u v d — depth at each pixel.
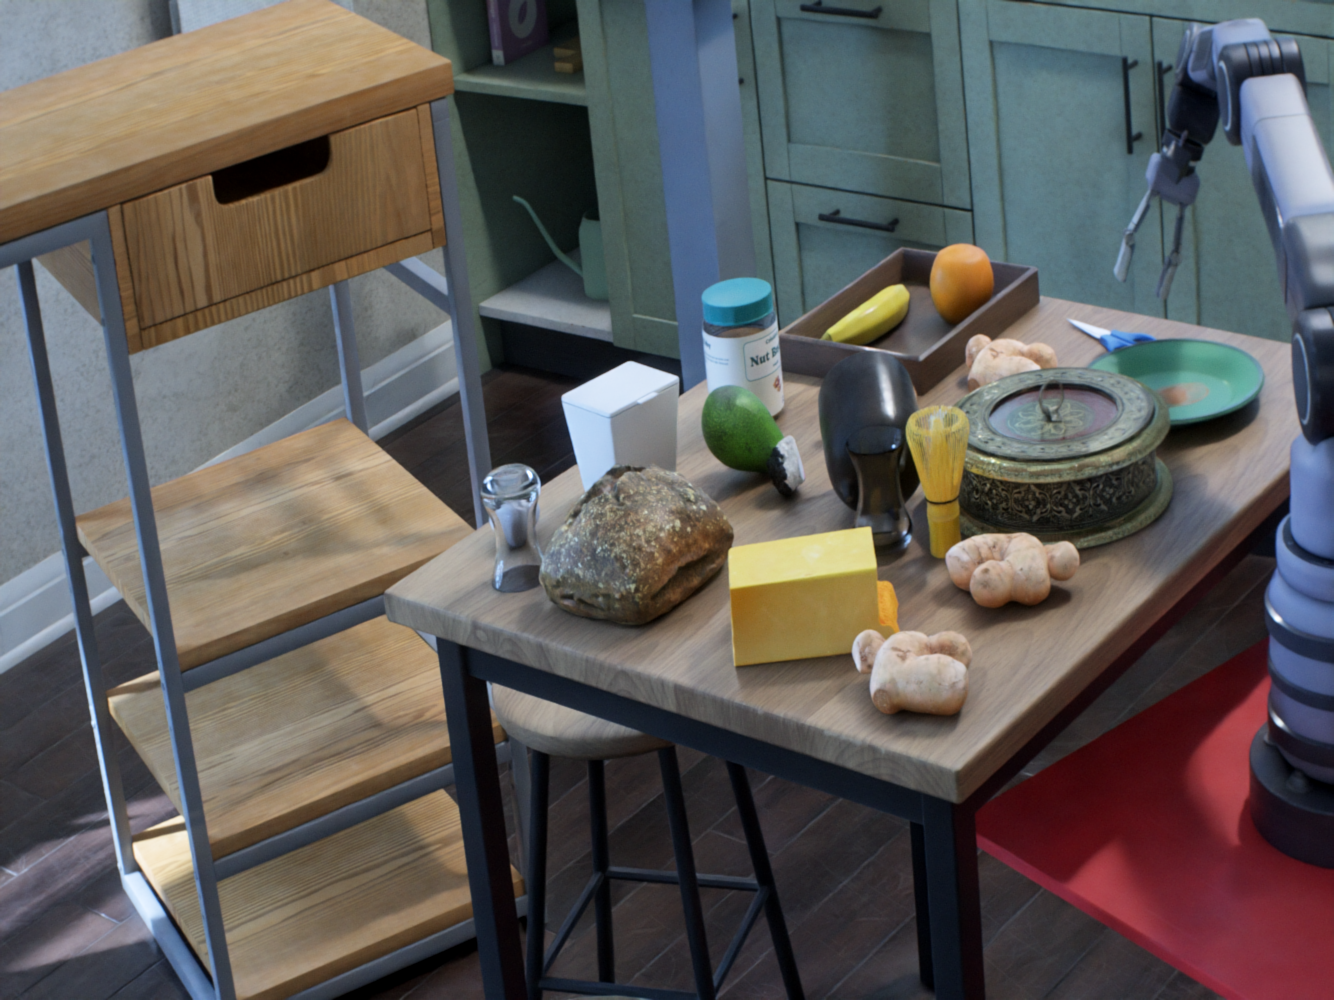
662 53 4.265
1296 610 2.309
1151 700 3.980
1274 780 2.378
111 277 3.195
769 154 4.731
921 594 2.499
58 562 4.722
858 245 4.671
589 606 2.543
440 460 5.117
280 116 3.242
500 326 5.465
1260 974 2.226
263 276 3.283
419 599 2.647
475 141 5.330
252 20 3.662
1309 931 2.266
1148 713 2.611
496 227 5.414
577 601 2.548
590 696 2.575
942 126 4.452
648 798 3.964
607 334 5.184
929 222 4.538
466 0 5.249
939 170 4.487
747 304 2.820
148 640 4.658
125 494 4.824
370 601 3.470
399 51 3.400
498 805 2.756
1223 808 2.448
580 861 3.847
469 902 3.665
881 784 2.350
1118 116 4.216
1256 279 4.137
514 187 5.435
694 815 3.905
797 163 4.694
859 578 2.400
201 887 3.465
